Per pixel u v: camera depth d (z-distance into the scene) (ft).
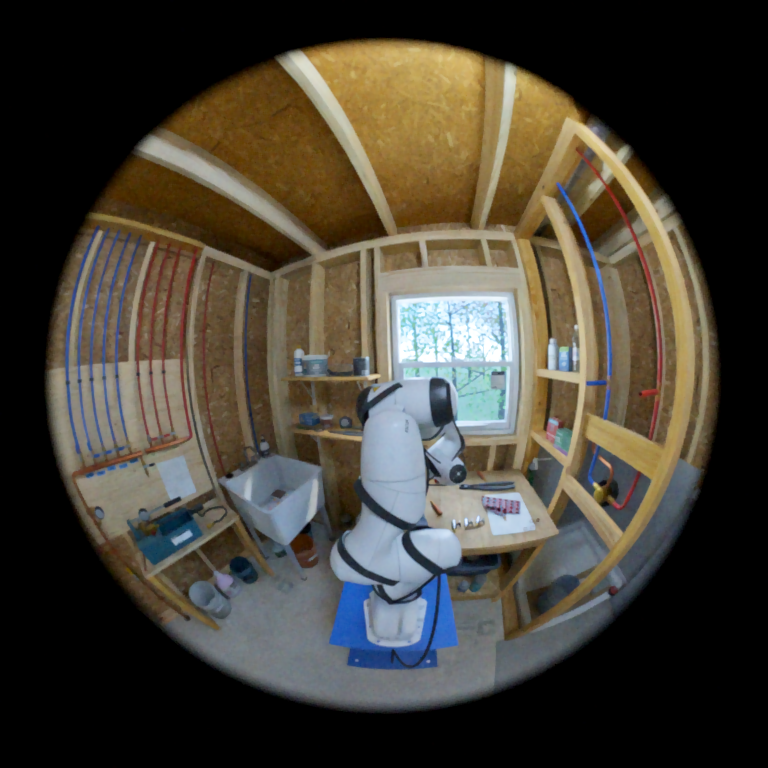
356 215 3.257
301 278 4.628
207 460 2.604
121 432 0.851
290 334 4.844
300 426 3.733
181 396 2.198
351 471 4.673
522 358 3.031
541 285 2.785
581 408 1.496
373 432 0.900
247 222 2.621
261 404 4.632
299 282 4.654
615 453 0.811
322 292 4.369
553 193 1.089
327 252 3.853
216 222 2.163
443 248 3.507
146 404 1.443
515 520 1.768
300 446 5.090
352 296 4.253
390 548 0.752
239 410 3.831
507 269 2.847
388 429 0.878
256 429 4.371
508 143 0.861
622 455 0.700
